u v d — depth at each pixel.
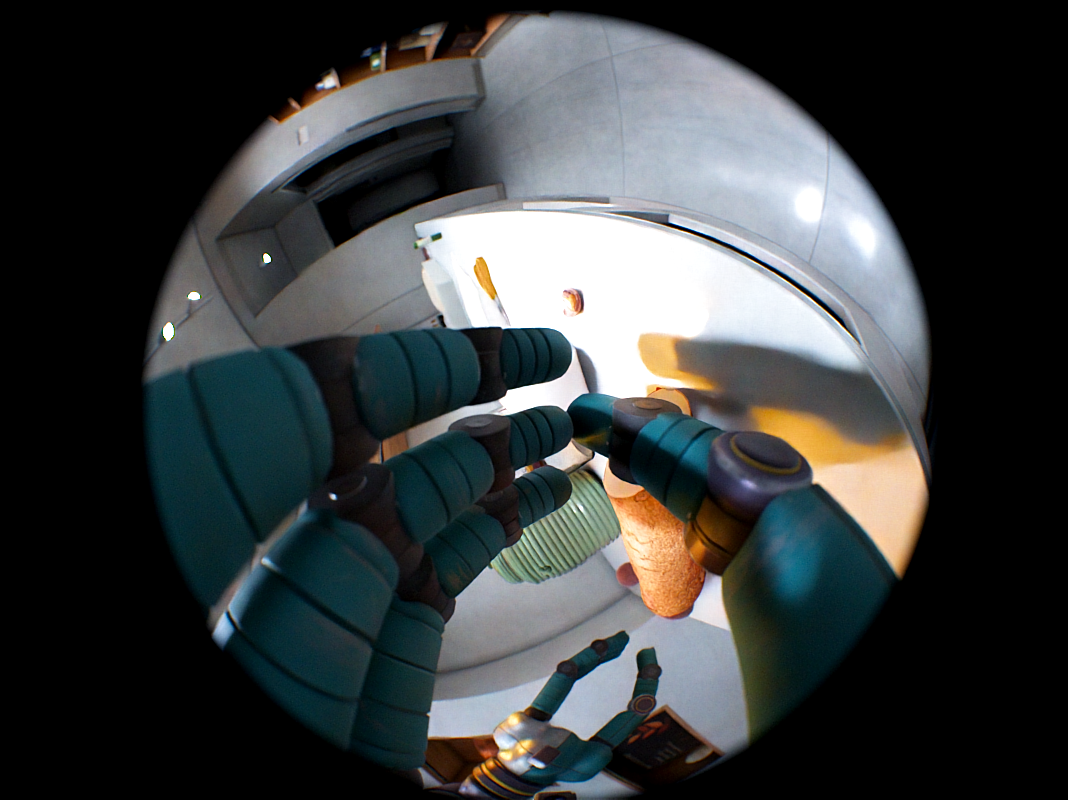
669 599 0.140
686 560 0.122
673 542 0.114
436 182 2.565
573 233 0.135
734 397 0.092
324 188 1.012
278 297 0.955
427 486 0.056
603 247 0.121
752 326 0.067
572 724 0.176
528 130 0.771
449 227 0.424
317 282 1.176
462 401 0.066
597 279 0.145
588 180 0.837
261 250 0.742
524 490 0.106
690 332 0.102
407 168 1.842
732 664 0.183
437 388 0.054
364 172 1.329
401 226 1.334
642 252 0.099
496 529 0.086
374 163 1.191
